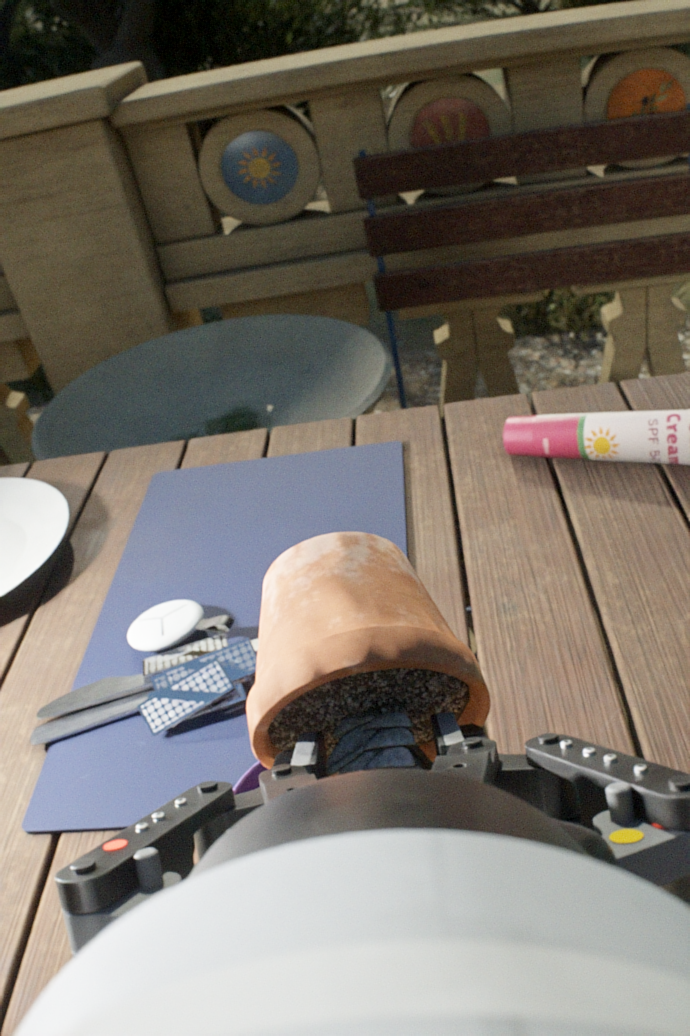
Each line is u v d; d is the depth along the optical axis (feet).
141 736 1.633
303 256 4.122
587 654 1.620
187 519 2.222
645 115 3.405
